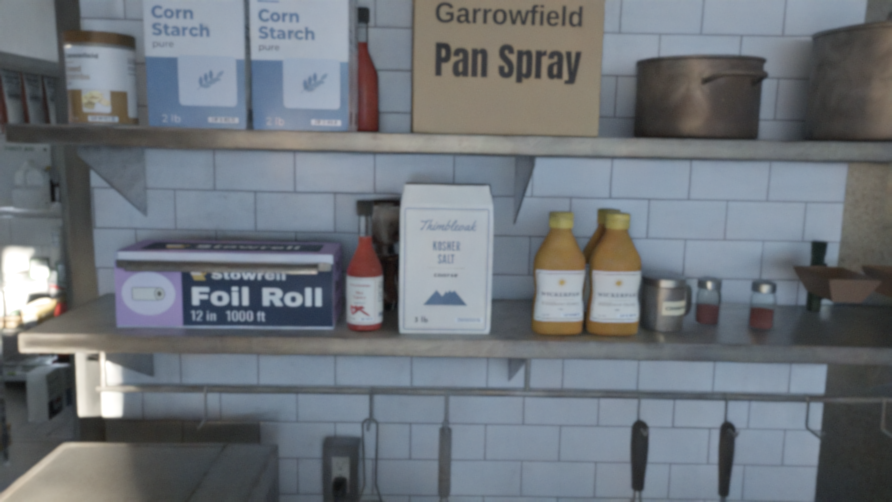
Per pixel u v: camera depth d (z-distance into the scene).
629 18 1.352
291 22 1.076
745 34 1.360
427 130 1.099
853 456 1.492
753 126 1.156
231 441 1.462
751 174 1.400
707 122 1.128
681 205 1.407
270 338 1.115
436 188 1.123
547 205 1.402
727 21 1.356
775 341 1.155
